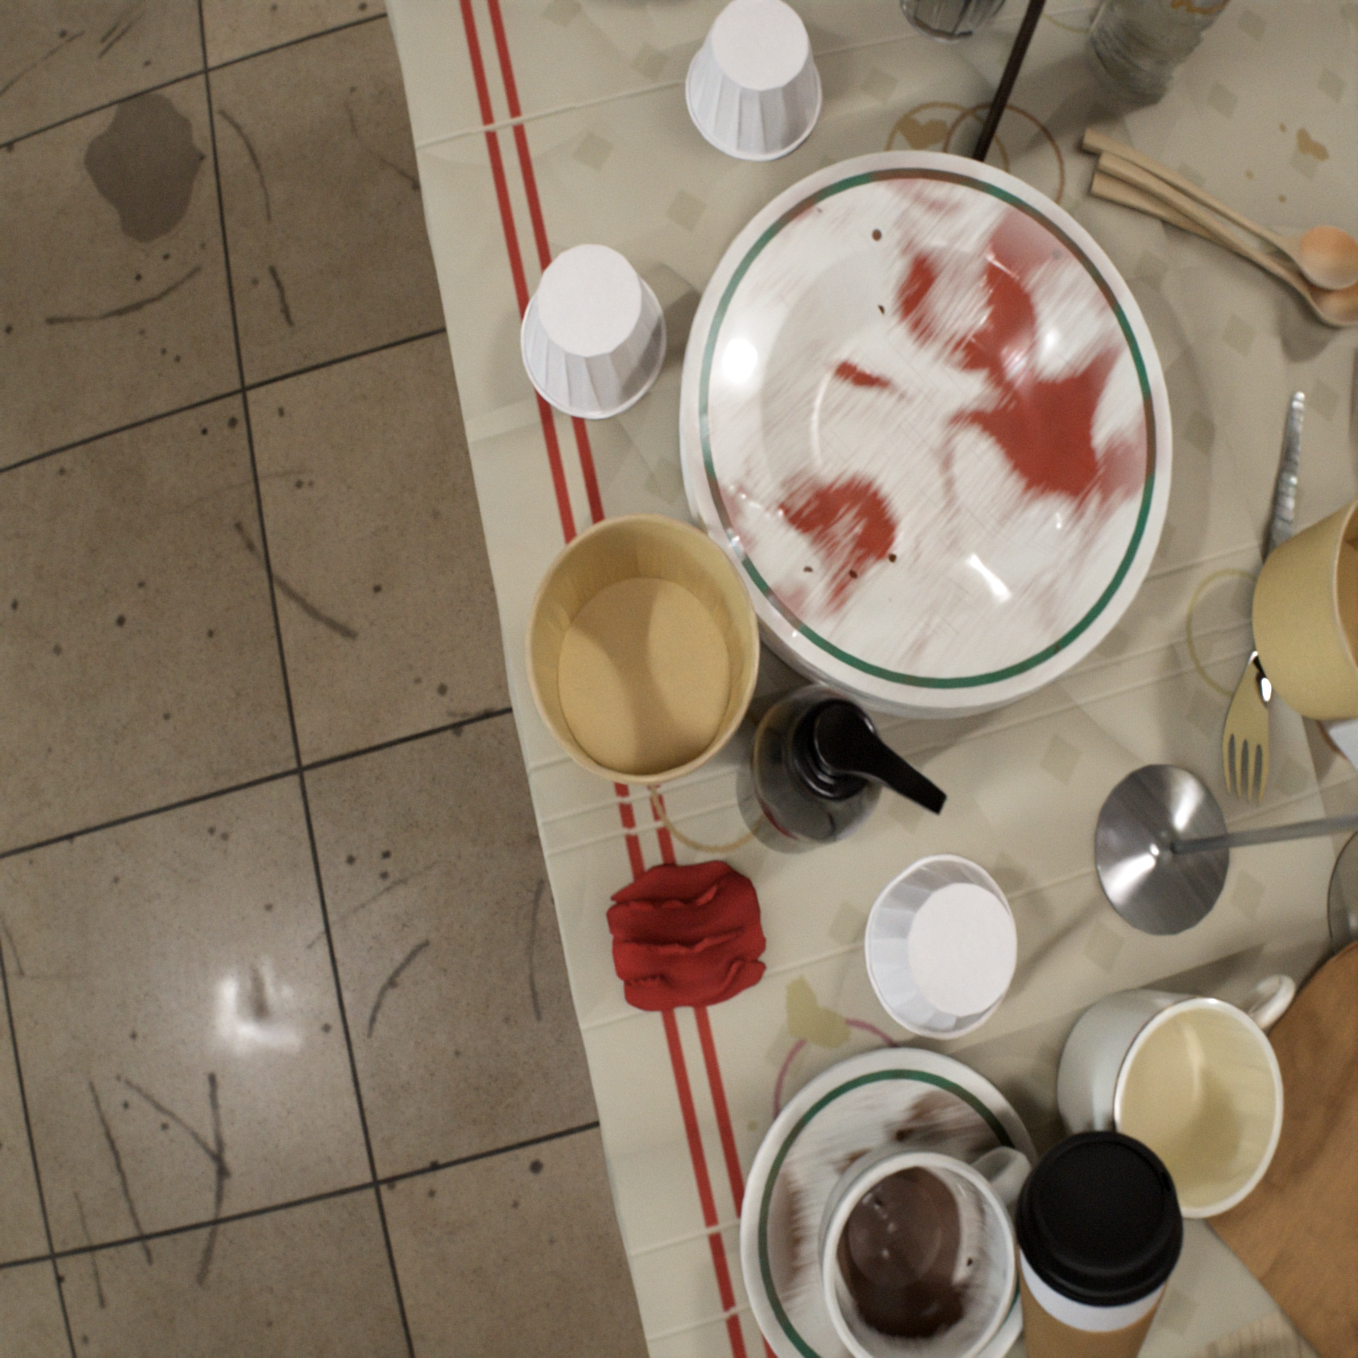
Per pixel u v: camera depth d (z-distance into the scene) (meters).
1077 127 0.600
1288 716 0.556
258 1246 1.212
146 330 1.358
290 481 1.333
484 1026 1.250
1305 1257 0.517
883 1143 0.520
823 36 0.605
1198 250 0.591
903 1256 0.506
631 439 0.572
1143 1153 0.430
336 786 1.284
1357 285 0.575
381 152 1.393
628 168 0.593
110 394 1.346
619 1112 0.527
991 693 0.496
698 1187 0.523
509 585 0.561
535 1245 1.218
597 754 0.542
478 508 1.330
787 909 0.541
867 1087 0.518
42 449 1.336
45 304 1.363
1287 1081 0.530
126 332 1.358
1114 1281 0.399
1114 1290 0.400
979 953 0.500
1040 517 0.528
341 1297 1.206
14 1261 1.205
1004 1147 0.490
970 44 0.606
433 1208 1.222
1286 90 0.607
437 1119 1.235
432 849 1.276
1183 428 0.577
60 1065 1.236
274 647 1.305
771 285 0.527
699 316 0.518
